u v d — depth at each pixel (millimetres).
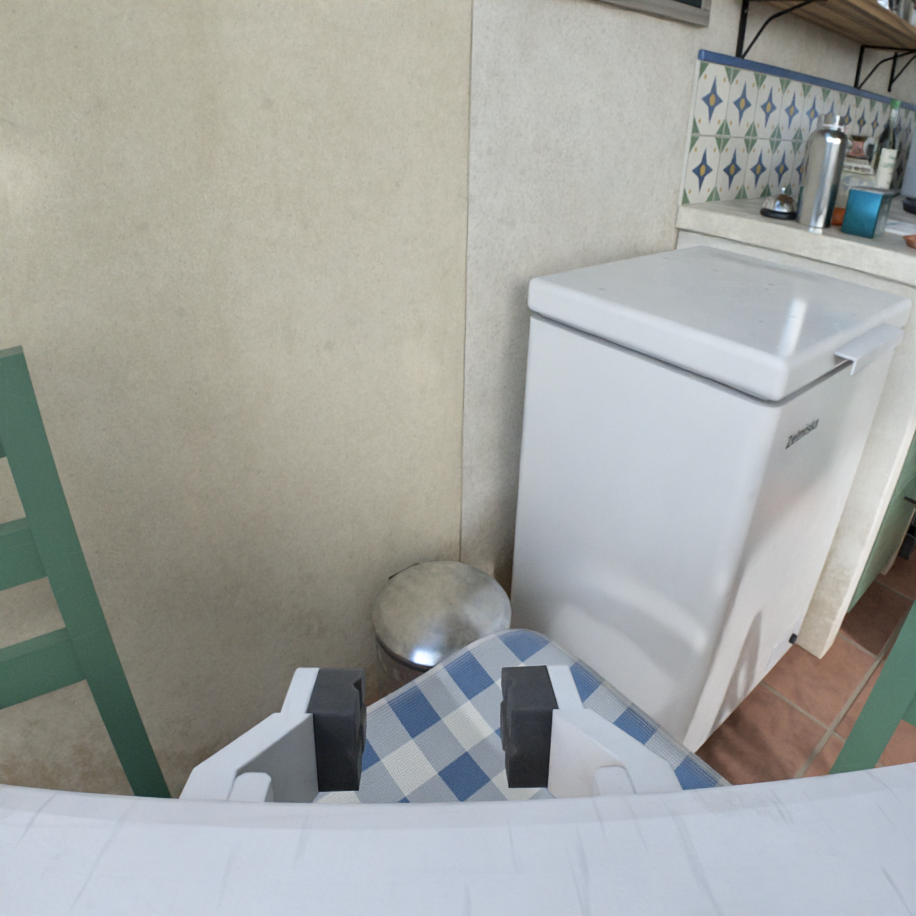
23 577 495
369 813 81
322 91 812
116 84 653
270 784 95
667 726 1094
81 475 787
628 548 1056
